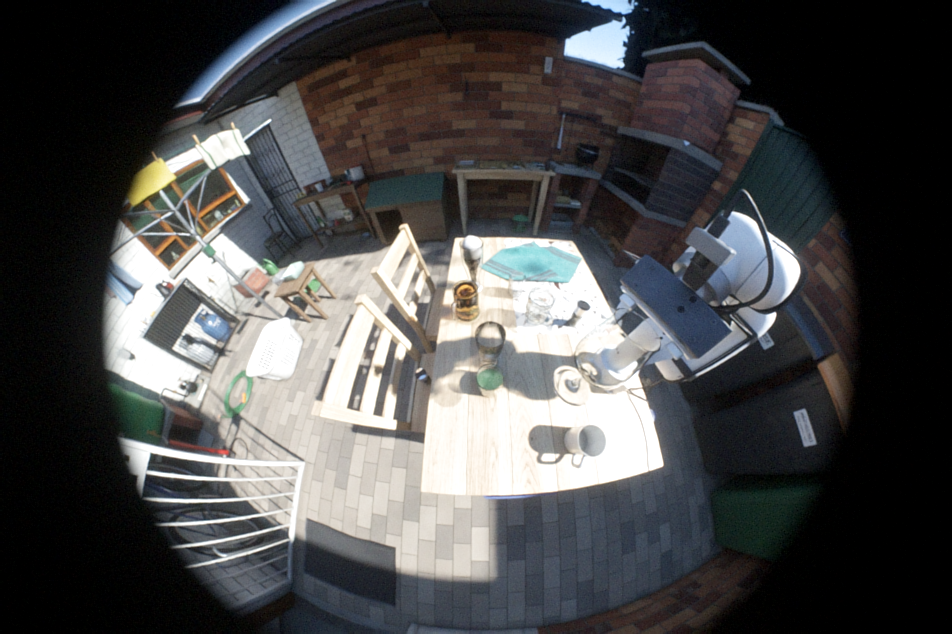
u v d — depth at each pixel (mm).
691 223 1333
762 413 480
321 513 745
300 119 1187
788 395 344
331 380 394
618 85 1031
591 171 1740
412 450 1027
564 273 846
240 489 682
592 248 2261
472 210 2595
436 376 575
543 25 595
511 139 1756
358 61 854
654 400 1137
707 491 690
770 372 470
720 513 528
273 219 2222
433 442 466
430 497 876
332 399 384
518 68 1077
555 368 584
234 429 937
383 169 1993
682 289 155
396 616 434
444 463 436
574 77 1077
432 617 455
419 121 1549
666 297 169
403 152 1846
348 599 449
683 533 580
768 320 152
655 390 1179
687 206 1238
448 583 592
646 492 798
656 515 701
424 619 443
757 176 529
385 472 942
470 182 2237
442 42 840
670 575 436
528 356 611
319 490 827
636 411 487
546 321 690
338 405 399
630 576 511
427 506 846
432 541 733
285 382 1238
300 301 1797
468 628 420
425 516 813
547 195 2085
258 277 1927
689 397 1063
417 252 929
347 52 711
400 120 1510
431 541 733
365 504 822
